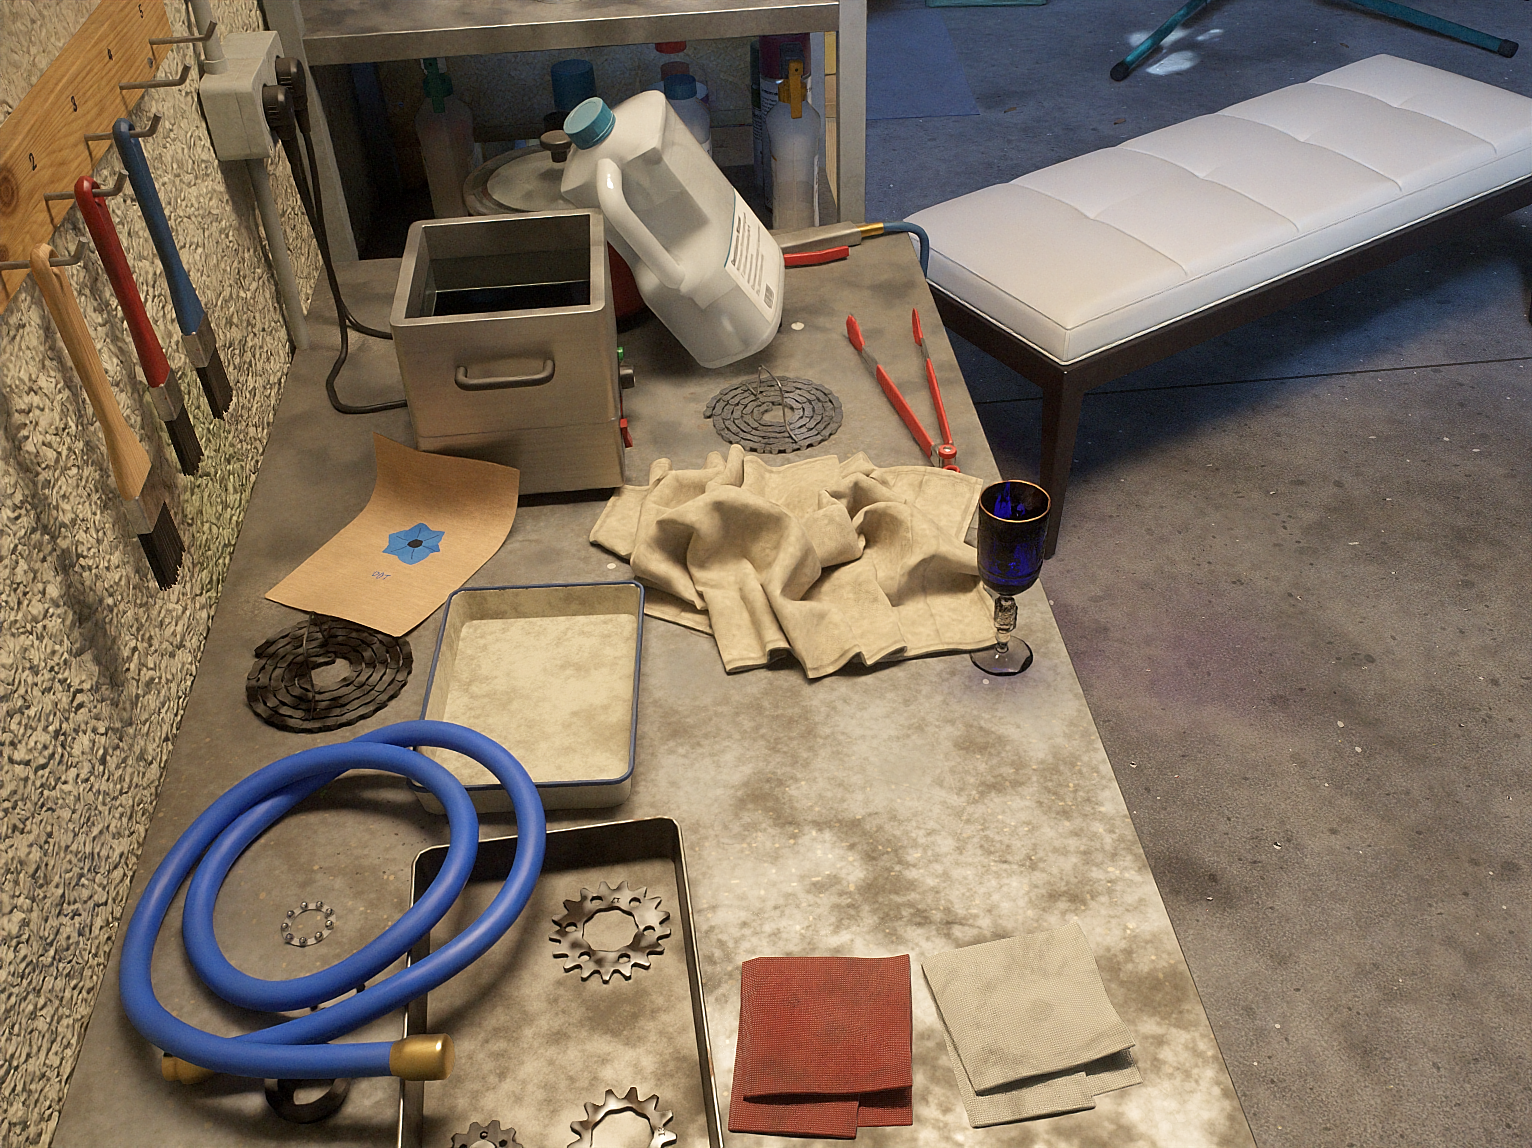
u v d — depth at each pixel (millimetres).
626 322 1511
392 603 1164
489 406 1198
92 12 1023
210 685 1102
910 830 968
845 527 1148
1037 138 4013
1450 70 4284
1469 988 1878
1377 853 2052
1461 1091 1767
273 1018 872
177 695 1088
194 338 1022
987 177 3829
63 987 862
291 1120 809
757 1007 851
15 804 823
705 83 1997
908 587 1135
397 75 1952
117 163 1066
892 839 962
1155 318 2446
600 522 1237
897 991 861
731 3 1544
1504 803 2115
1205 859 2054
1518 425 2858
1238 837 2083
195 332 1023
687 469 1301
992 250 2505
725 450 1322
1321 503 2685
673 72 1870
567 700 1073
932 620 1124
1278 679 2330
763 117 1843
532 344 1166
